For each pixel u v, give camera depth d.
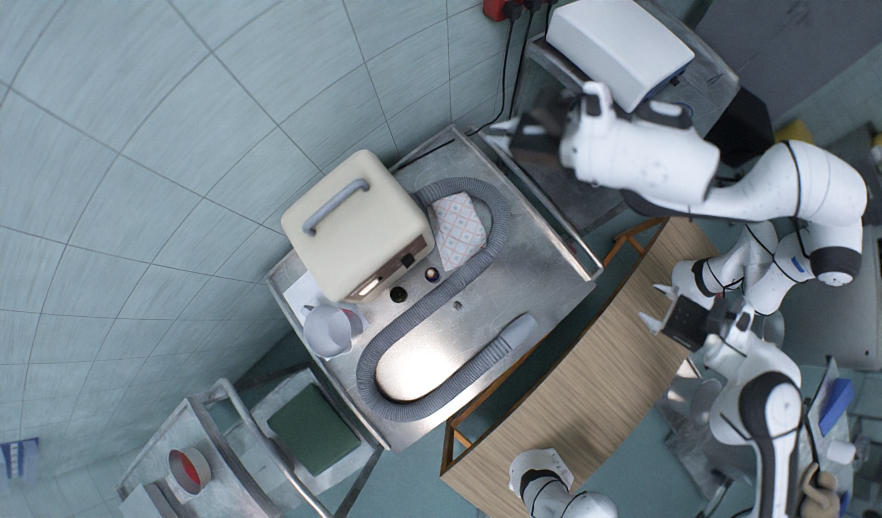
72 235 0.208
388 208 0.555
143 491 0.323
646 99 0.562
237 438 0.920
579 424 0.785
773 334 1.100
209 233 0.498
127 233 0.313
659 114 0.296
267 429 0.937
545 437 0.779
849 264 0.205
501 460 0.766
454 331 0.760
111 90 0.164
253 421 0.474
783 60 0.933
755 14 0.897
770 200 0.269
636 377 0.809
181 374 0.768
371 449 0.921
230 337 0.899
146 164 0.278
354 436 0.935
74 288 0.245
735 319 0.312
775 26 0.832
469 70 0.705
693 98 0.638
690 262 0.817
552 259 0.794
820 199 0.207
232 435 0.921
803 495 0.402
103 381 0.409
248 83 0.335
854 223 0.202
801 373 1.281
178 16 0.176
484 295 0.776
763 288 0.486
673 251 0.881
